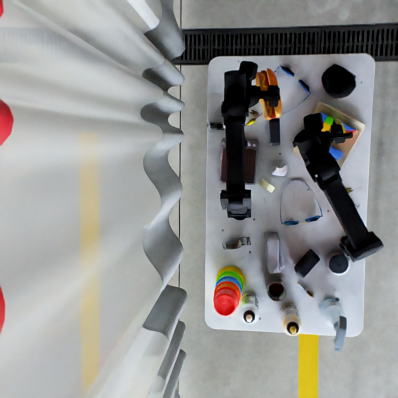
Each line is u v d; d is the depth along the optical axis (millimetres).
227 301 1722
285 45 2672
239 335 2837
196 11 2694
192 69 2723
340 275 2016
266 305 2054
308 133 1573
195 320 2852
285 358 2825
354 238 1551
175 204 2801
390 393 2790
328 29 2644
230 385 2868
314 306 2037
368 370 2789
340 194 1538
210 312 2078
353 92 1947
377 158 2680
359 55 1933
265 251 2003
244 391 2864
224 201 1584
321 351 2803
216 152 2015
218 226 2042
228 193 1574
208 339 2855
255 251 2038
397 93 2642
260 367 2843
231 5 2675
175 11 2704
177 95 2744
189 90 2735
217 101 1996
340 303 2026
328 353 2800
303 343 2808
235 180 1574
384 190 2692
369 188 2698
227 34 2709
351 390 2807
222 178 2006
